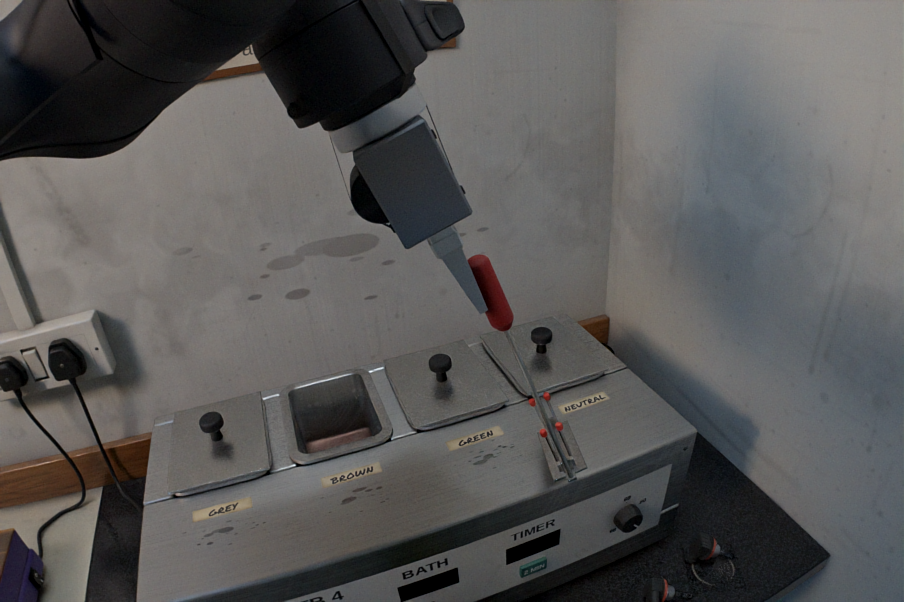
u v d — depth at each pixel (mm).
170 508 487
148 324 702
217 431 557
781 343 620
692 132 682
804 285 569
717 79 614
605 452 532
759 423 681
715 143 649
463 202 317
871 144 447
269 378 808
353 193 321
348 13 257
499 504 484
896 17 379
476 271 374
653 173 780
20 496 702
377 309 826
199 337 739
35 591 555
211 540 454
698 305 754
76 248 622
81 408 710
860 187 472
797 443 620
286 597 436
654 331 869
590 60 773
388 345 860
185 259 686
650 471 547
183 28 182
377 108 294
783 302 605
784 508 656
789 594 662
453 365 663
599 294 976
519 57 734
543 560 539
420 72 696
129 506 720
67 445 723
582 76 780
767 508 660
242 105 632
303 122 293
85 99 211
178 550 443
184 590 406
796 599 649
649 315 873
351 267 781
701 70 635
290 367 813
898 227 441
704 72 631
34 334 612
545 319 744
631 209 853
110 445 737
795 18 484
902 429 472
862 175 466
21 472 688
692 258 744
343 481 517
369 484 513
